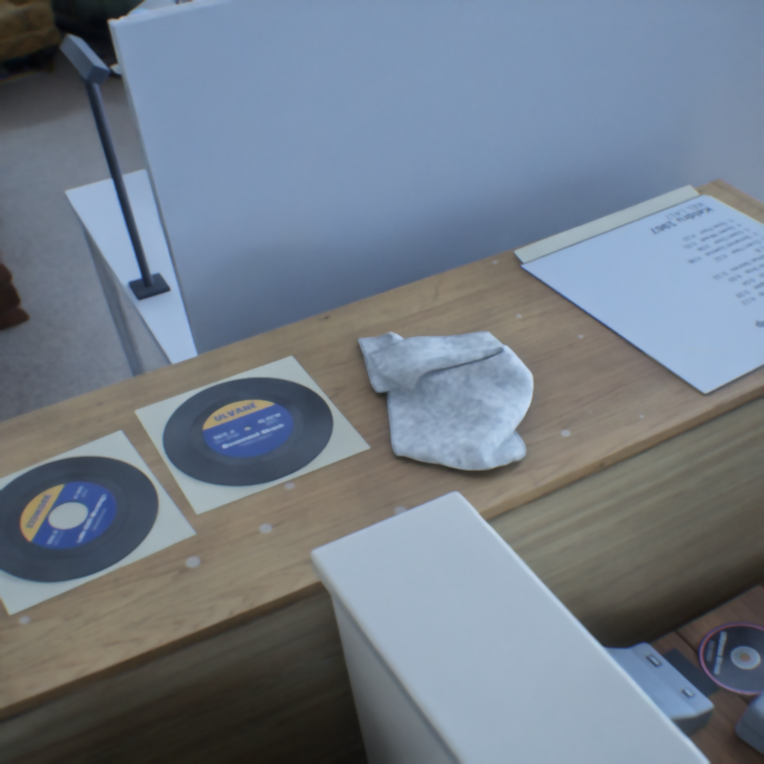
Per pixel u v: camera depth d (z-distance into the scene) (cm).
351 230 131.8
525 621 73.6
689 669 118.4
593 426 103.3
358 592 76.6
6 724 80.6
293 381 111.1
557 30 126.5
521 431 103.3
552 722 66.6
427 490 97.5
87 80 142.9
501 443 101.1
